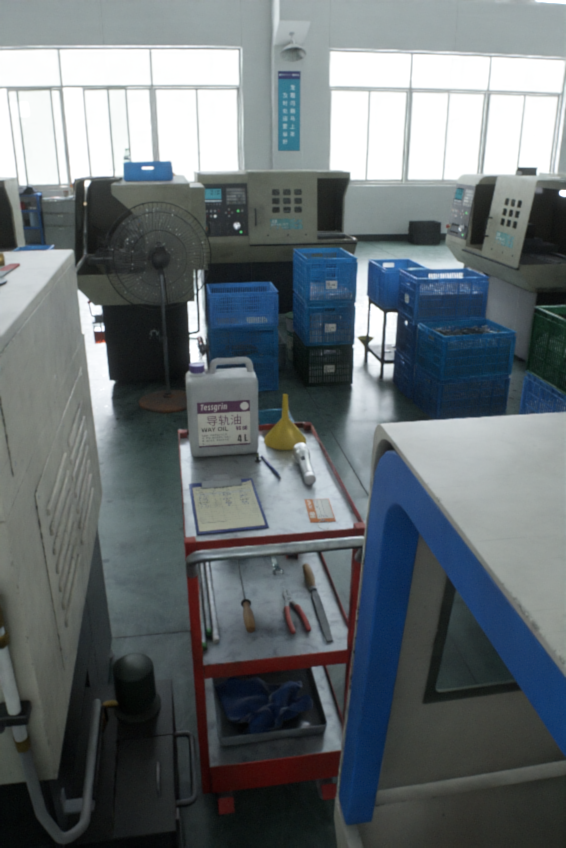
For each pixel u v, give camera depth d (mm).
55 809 1288
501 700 878
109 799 1490
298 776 1759
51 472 1366
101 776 1547
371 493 672
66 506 1478
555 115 12353
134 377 5056
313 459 1847
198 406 1794
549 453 564
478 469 537
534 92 12090
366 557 705
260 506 1604
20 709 1106
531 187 4921
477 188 5840
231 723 1850
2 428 1018
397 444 582
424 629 785
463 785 948
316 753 1737
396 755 902
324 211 7093
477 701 870
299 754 1756
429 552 726
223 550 1361
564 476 525
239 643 1662
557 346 2563
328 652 1608
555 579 400
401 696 840
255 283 4995
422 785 950
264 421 2530
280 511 1588
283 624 1729
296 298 5174
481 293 4588
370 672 737
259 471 1781
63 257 1752
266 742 1793
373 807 876
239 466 1809
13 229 5901
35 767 1195
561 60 11939
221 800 1751
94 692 1793
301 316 5013
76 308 1861
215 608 1769
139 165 4833
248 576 1922
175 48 10955
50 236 11157
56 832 1227
